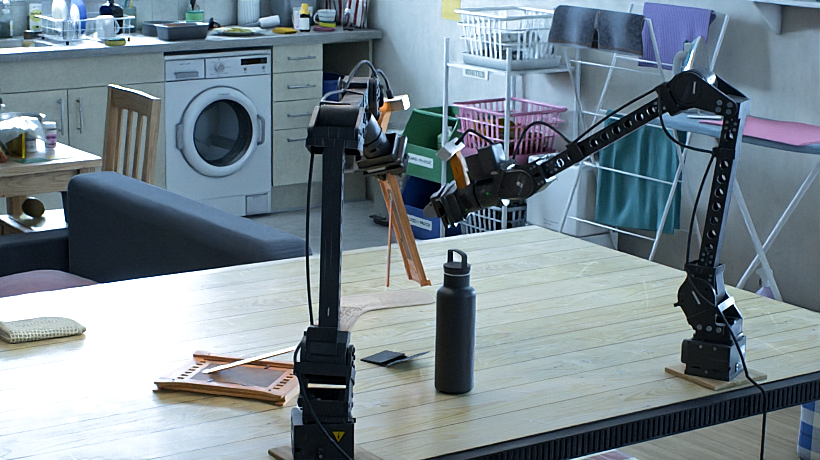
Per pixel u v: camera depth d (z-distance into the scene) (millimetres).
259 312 3555
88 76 7638
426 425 2871
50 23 8070
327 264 2680
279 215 8403
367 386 3075
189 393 3017
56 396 2987
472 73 7283
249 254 4347
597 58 7265
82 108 7651
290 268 3934
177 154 8004
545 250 4157
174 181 8022
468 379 3035
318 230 8085
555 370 3190
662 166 6613
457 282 2997
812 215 6393
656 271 3966
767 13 6346
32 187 5673
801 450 5091
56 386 3043
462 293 2994
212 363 3149
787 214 5842
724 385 3094
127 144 6246
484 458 2746
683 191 6938
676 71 6227
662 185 6617
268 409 2938
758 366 3237
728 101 3018
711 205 3098
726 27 6635
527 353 3296
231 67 8087
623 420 2922
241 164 8175
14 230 6022
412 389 3062
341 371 2658
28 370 3133
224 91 8043
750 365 3242
